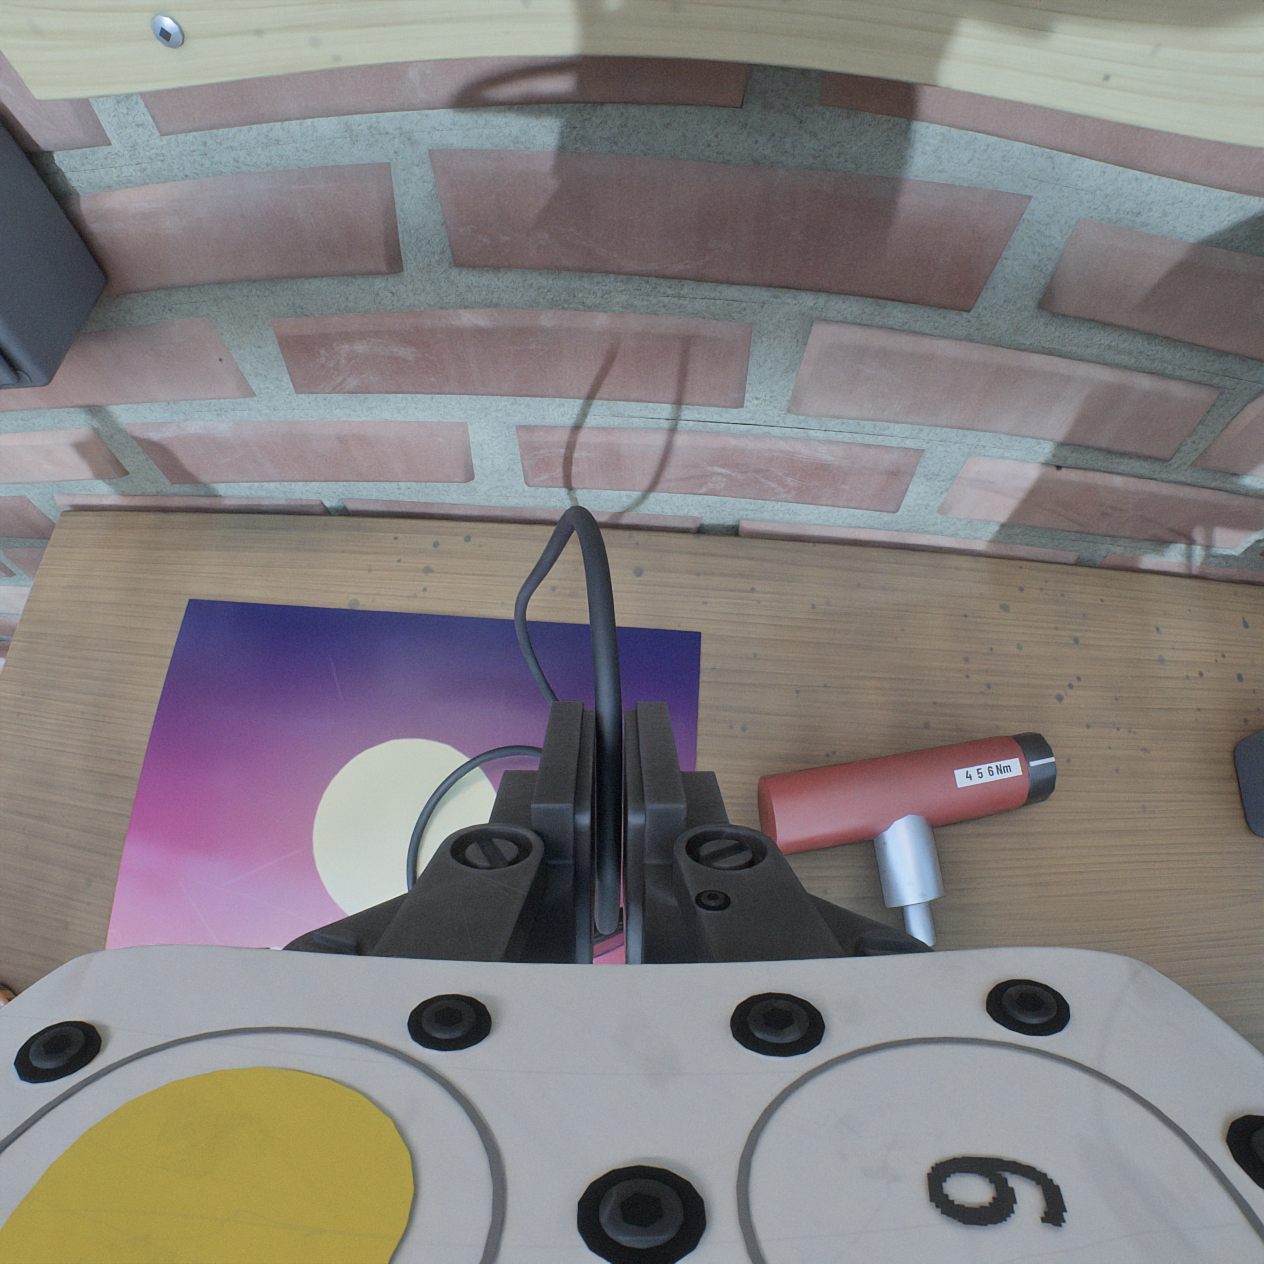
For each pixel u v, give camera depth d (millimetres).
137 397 308
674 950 87
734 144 202
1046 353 261
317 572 374
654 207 223
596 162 210
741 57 154
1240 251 204
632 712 126
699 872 82
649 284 255
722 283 252
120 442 346
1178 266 210
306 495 384
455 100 190
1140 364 255
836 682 350
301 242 237
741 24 146
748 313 262
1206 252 206
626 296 260
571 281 255
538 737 339
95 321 269
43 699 344
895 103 180
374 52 155
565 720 119
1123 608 366
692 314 266
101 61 152
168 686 347
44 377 218
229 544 381
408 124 199
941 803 296
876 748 337
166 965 52
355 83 184
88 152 200
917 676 351
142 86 158
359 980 53
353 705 344
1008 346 261
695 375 290
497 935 70
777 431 318
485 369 293
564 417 320
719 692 348
